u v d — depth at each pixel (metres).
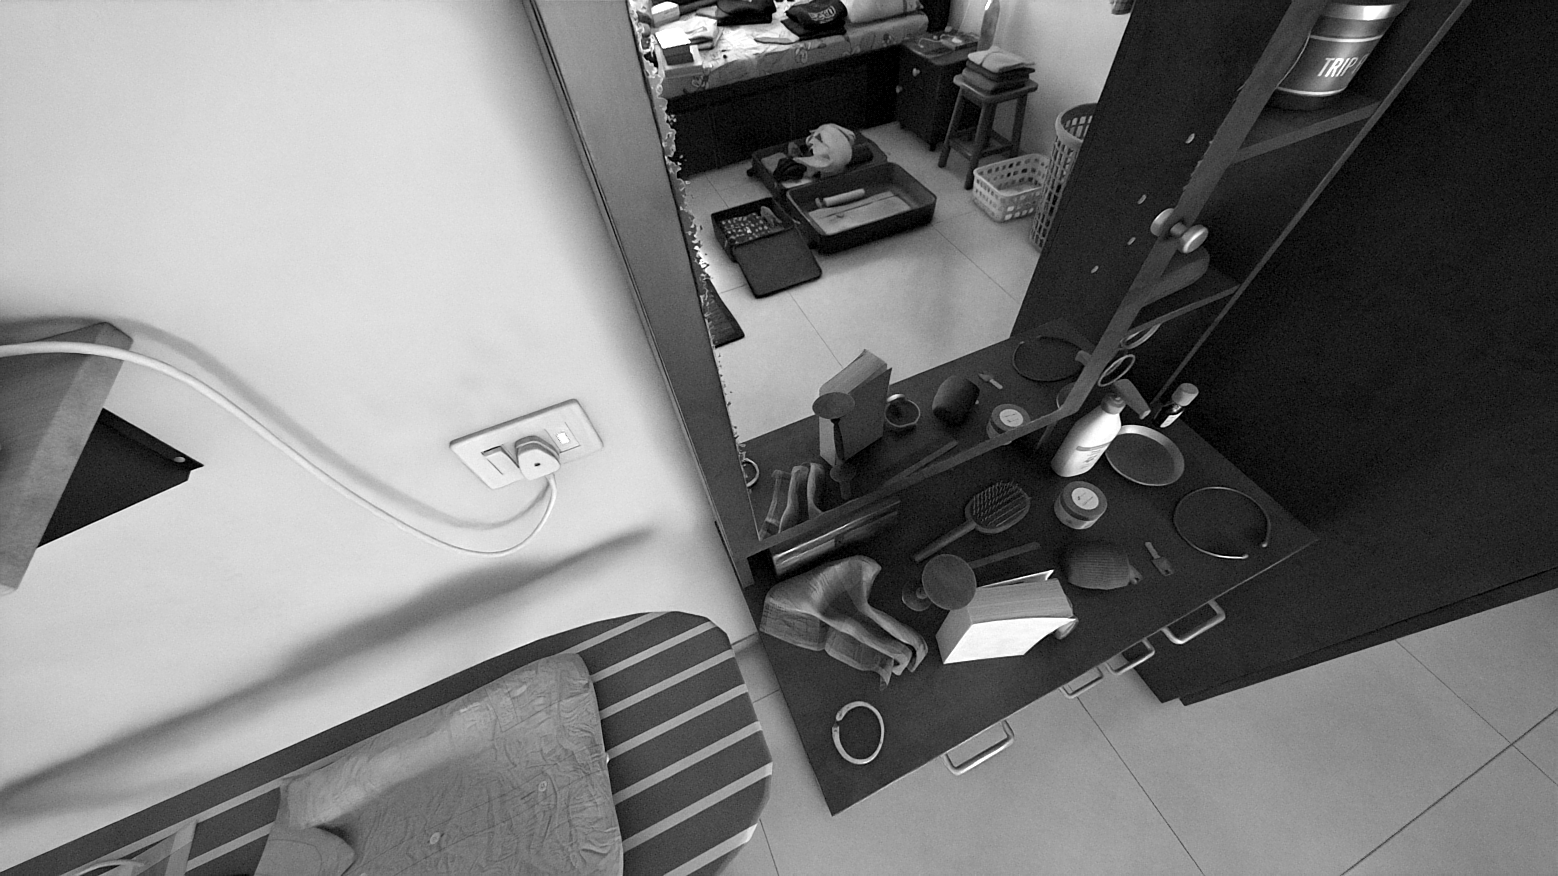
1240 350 0.839
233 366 0.405
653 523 0.810
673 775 0.590
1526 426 0.588
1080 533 0.798
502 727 0.585
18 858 0.757
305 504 0.523
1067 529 0.803
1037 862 1.154
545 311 0.479
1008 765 1.262
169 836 0.581
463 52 0.329
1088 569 0.717
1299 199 0.634
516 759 0.572
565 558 0.780
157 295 0.353
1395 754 1.236
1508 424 0.600
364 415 0.479
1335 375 0.735
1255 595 0.973
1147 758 1.256
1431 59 0.555
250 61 0.295
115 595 0.508
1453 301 0.605
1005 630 0.594
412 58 0.321
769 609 0.753
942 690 0.680
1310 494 0.822
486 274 0.433
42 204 0.301
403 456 0.530
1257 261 0.699
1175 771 1.238
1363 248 0.659
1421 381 0.655
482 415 0.533
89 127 0.288
